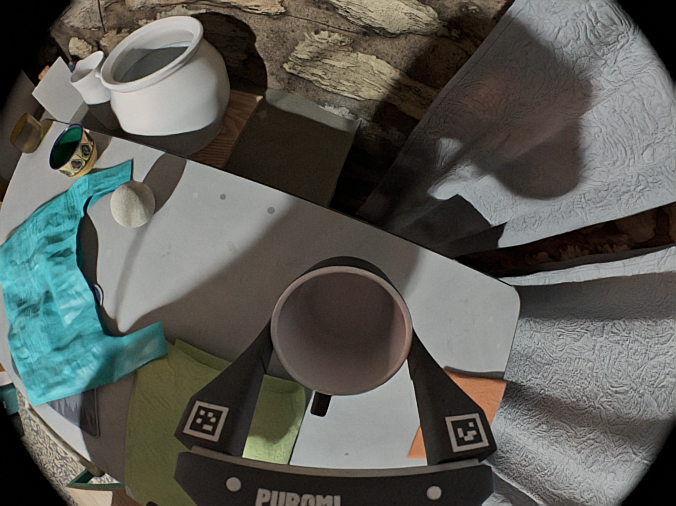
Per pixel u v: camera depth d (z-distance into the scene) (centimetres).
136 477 22.4
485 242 78.1
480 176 41.4
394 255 37.9
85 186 27.8
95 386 23.9
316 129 58.5
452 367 37.0
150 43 30.7
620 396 25.8
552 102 21.5
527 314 58.4
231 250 33.3
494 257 117.4
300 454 30.3
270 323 16.2
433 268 38.9
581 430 29.3
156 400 26.3
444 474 7.3
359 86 49.5
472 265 128.1
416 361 13.6
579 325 40.9
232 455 8.4
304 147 57.1
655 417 14.5
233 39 42.1
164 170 32.7
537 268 73.8
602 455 20.9
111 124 44.9
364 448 32.2
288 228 35.4
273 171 54.7
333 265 14.5
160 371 25.6
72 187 27.7
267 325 15.9
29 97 31.4
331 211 37.0
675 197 18.9
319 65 46.2
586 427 28.7
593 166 27.7
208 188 33.8
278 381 30.7
